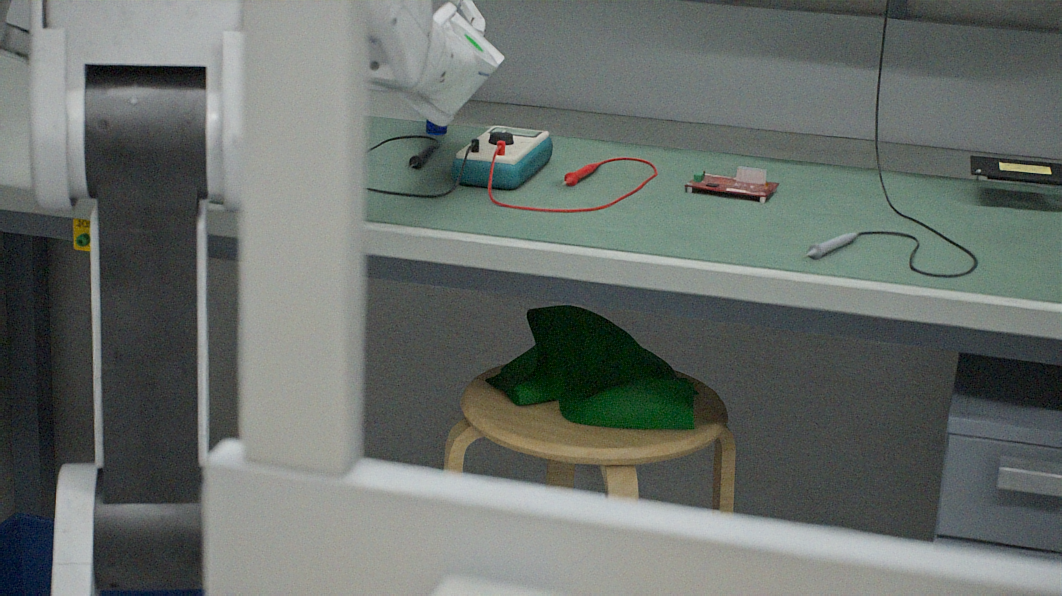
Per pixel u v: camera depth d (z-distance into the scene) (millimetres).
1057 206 2291
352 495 996
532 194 2233
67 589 1885
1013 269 2024
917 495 2763
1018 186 2379
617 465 2254
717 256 2021
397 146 2434
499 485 998
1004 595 917
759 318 2046
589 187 2277
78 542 1907
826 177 2378
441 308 2878
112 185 1841
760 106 2625
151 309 1878
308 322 976
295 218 961
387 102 2695
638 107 2671
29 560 2937
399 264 2140
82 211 2165
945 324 1938
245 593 1032
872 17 2550
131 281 1868
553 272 2034
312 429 994
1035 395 2124
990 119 2547
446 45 2022
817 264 2009
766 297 1979
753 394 2785
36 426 3021
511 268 2046
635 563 964
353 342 983
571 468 2606
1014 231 2172
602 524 963
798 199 2267
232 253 2192
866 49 2564
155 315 1880
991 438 2047
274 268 972
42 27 1882
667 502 2871
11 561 2908
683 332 2786
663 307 2071
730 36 2608
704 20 2611
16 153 2320
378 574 1006
